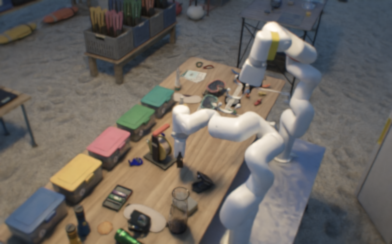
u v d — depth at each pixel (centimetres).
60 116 322.1
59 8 544.8
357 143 310.9
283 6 367.0
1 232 137.1
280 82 242.2
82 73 387.1
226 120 126.2
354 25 546.1
